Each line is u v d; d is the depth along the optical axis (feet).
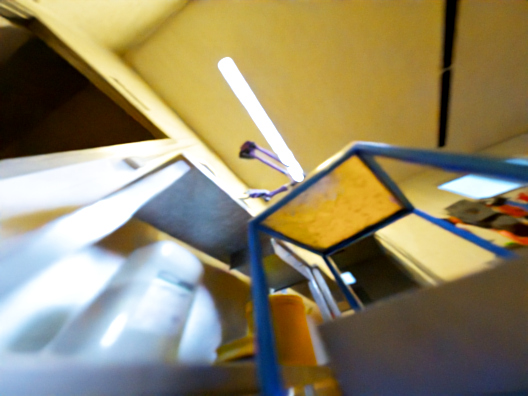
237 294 3.069
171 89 6.941
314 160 9.904
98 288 1.521
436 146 10.182
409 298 0.685
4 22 3.078
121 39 5.484
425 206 9.308
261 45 6.396
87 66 3.906
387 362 0.612
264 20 5.980
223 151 8.903
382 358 0.627
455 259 6.696
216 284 2.788
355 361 0.673
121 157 2.838
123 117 7.380
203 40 6.125
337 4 5.937
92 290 1.479
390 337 0.649
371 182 1.708
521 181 0.565
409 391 0.539
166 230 2.350
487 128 9.880
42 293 1.242
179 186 1.917
